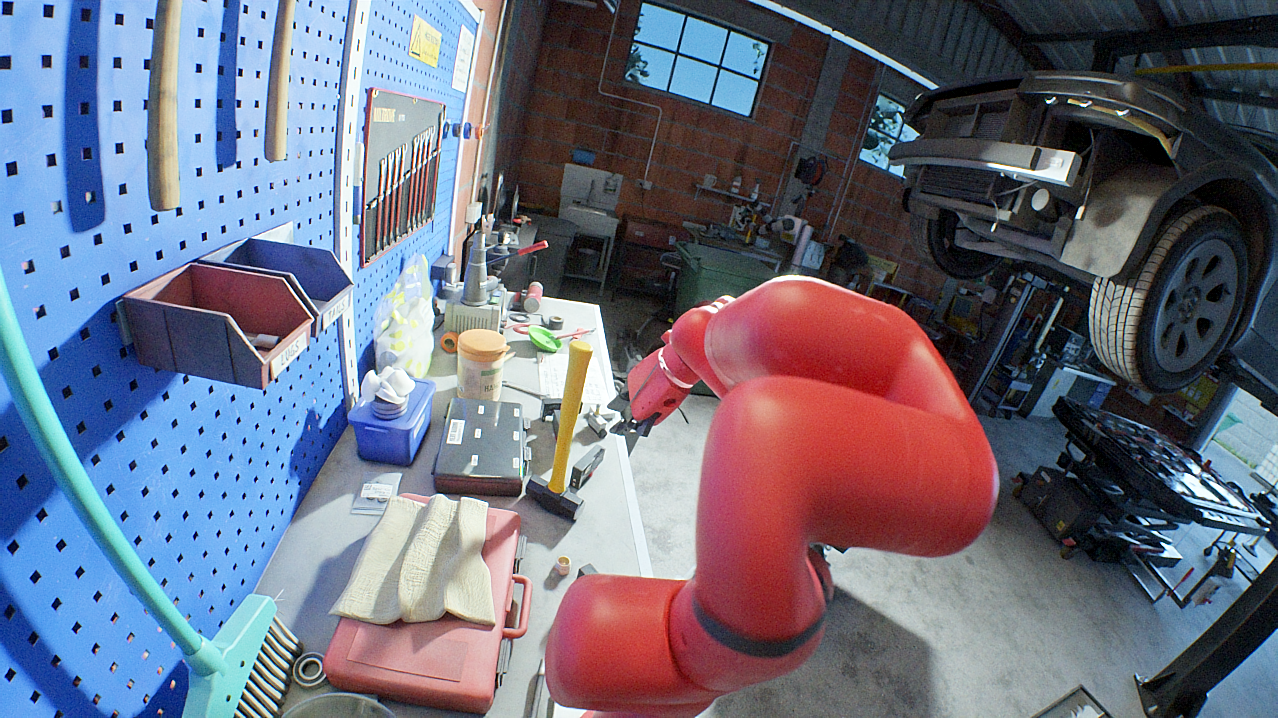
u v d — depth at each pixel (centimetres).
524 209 435.7
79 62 18.5
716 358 39.0
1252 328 105.2
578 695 25.9
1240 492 212.7
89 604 22.2
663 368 67.8
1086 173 128.9
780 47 433.2
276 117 41.0
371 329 101.4
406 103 92.8
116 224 25.4
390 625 52.2
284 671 43.5
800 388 20.4
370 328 100.6
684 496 232.7
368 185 83.2
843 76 457.4
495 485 86.0
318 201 64.4
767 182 508.2
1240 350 110.9
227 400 46.9
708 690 25.7
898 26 444.5
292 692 43.0
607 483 100.2
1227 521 165.8
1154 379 116.8
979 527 19.4
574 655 25.6
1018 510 289.0
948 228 261.4
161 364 30.7
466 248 240.4
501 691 53.8
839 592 192.0
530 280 338.0
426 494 82.6
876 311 28.5
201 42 29.2
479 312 134.8
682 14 413.3
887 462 18.8
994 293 364.2
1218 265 98.9
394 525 66.3
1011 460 368.2
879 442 19.0
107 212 24.0
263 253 47.0
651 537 201.3
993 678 153.4
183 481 38.1
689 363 55.9
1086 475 259.4
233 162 40.5
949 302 643.5
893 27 441.7
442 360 128.4
